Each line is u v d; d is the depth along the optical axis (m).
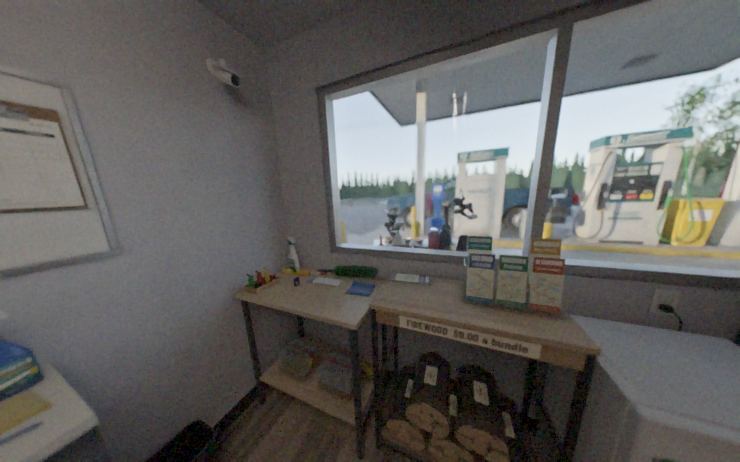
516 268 0.863
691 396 0.566
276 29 1.245
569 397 0.839
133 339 0.894
